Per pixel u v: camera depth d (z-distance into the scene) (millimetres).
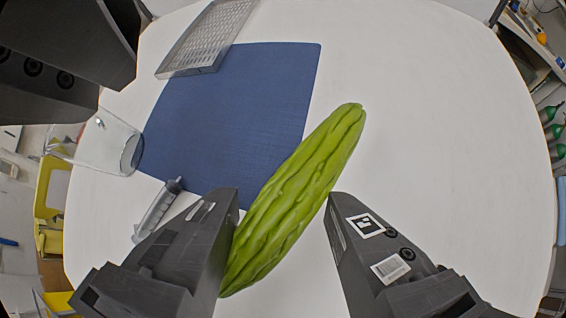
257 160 219
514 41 363
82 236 237
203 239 63
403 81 223
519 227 111
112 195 249
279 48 279
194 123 256
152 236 59
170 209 219
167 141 256
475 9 232
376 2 304
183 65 313
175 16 457
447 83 210
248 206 202
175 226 67
